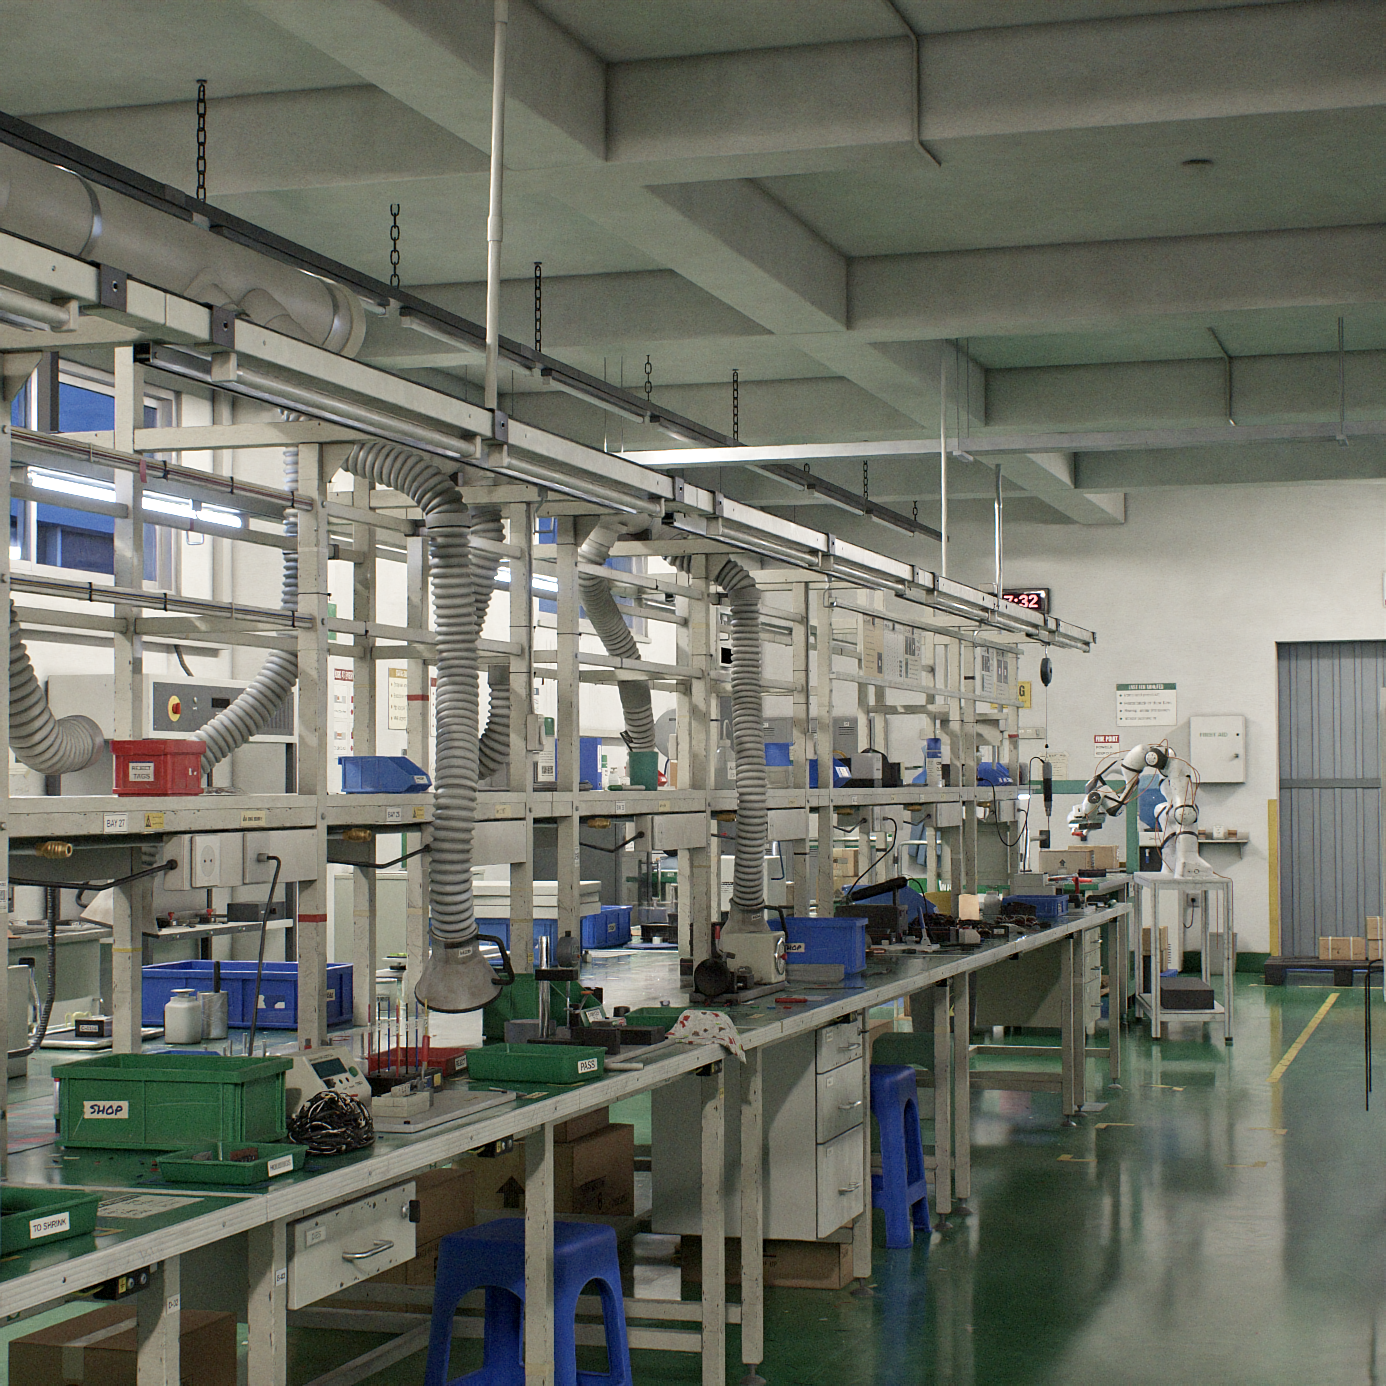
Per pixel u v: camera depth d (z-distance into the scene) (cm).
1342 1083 1144.7
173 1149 374.0
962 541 1881.6
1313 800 1829.9
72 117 821.4
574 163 768.7
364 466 511.6
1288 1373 584.5
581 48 748.3
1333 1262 719.2
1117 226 998.0
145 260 502.7
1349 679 1826.3
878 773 892.1
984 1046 1147.8
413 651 574.1
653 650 1675.0
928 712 1058.9
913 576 786.1
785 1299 671.4
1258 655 1817.4
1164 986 1369.4
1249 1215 797.8
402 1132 396.4
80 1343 518.0
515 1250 493.7
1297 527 1812.4
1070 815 1392.8
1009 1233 768.2
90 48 750.9
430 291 1109.2
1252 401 1302.1
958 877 1022.0
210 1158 354.1
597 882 778.4
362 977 574.3
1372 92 704.2
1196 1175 879.5
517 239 1017.6
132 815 401.3
